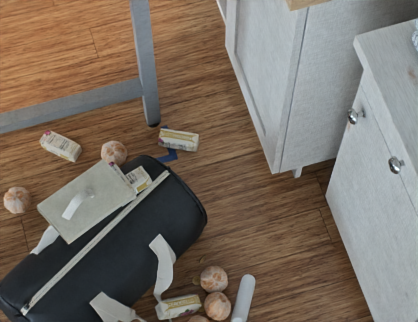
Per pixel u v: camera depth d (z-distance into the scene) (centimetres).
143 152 241.2
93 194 189.7
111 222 206.6
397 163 160.6
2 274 227.0
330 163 240.1
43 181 237.6
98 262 203.3
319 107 202.2
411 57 160.5
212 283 220.4
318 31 172.4
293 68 182.8
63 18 258.7
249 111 236.3
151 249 208.6
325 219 233.4
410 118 155.5
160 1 261.4
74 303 200.7
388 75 159.0
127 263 206.0
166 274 212.7
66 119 245.2
